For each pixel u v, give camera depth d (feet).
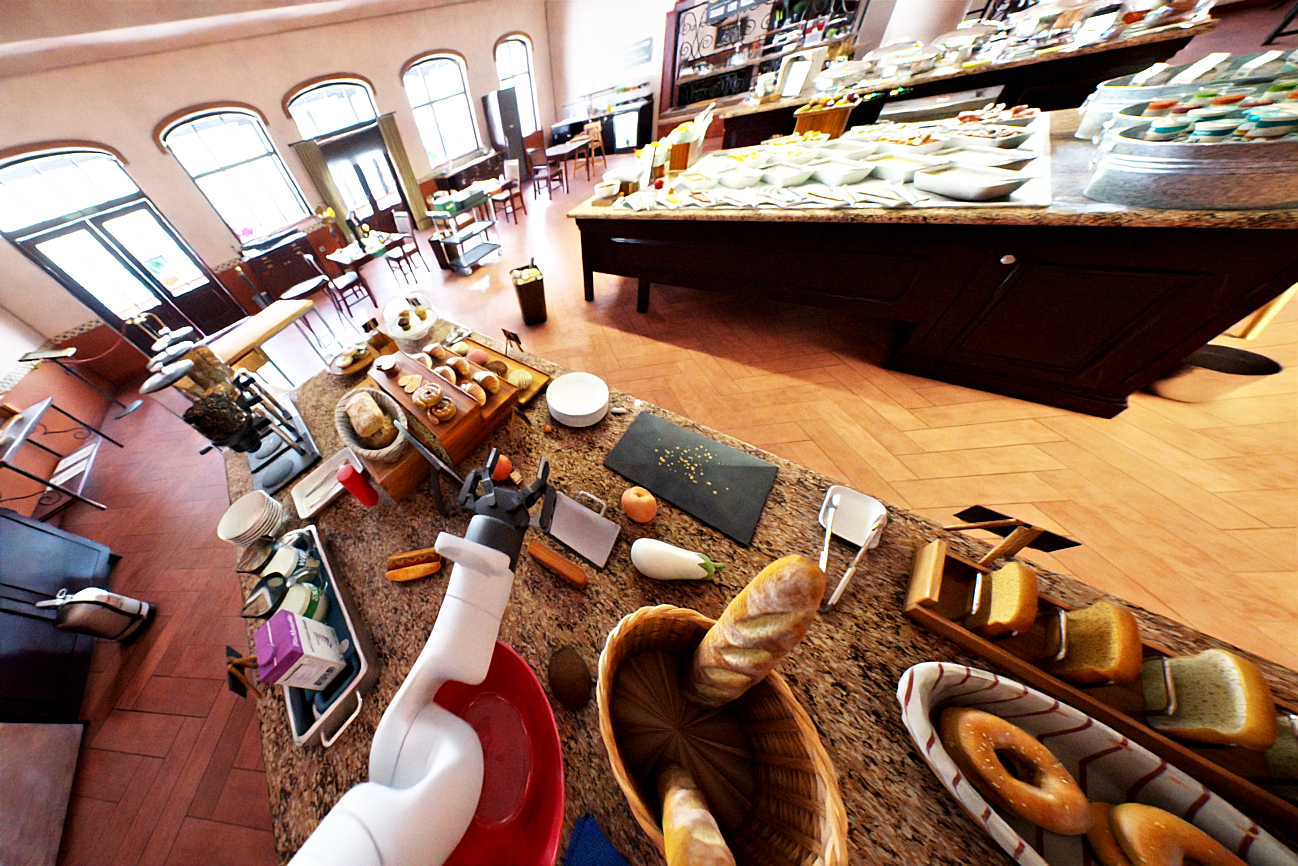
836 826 1.009
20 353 12.460
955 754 1.417
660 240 7.718
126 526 8.381
